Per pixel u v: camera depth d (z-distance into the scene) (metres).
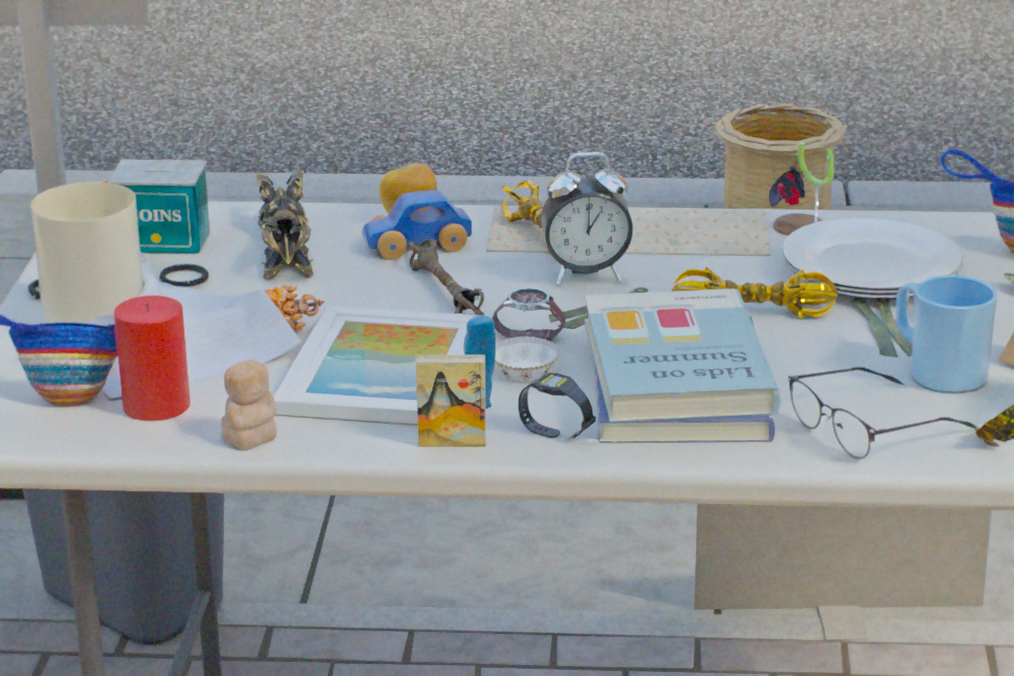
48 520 3.273
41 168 3.529
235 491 2.194
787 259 2.539
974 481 2.138
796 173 2.670
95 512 3.175
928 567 3.287
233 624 3.295
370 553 3.473
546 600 3.346
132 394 2.257
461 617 3.302
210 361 2.381
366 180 4.875
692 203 4.741
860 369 2.285
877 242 2.611
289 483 2.184
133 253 2.428
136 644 3.254
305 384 2.303
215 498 3.229
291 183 2.708
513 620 3.293
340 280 2.572
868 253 2.583
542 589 3.373
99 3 3.455
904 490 2.142
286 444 2.217
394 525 3.549
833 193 4.775
